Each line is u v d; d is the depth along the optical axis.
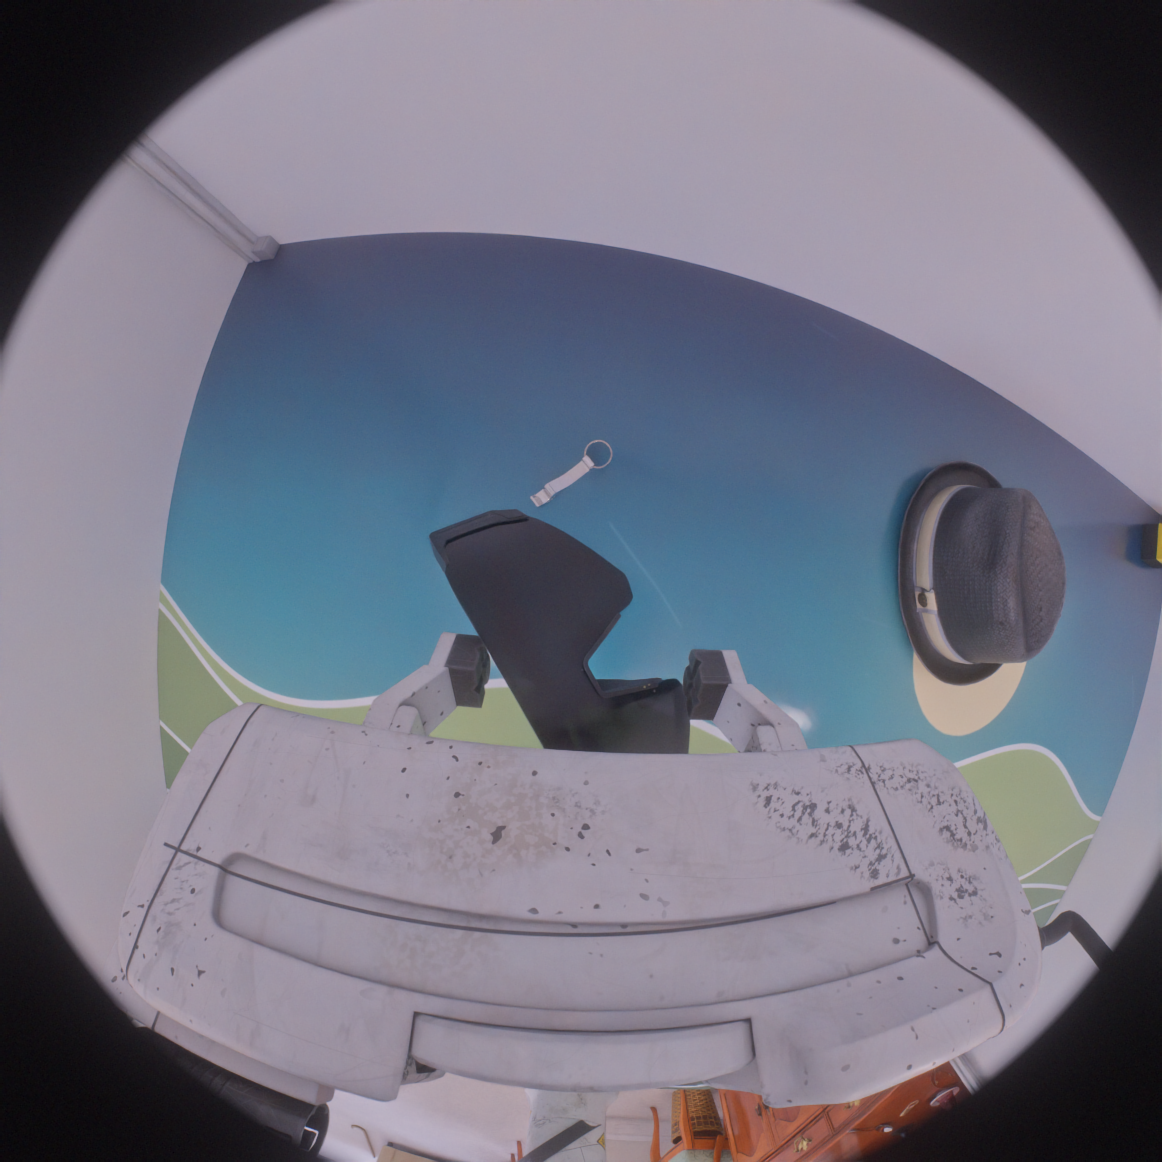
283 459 0.421
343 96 0.193
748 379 0.405
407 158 0.279
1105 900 0.332
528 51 0.166
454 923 0.057
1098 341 0.219
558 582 0.141
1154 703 0.373
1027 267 0.205
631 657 0.420
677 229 0.350
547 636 0.130
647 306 0.404
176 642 0.437
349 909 0.055
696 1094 1.281
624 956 0.055
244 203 0.311
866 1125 0.534
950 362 0.389
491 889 0.061
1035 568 0.302
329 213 0.356
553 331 0.408
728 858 0.069
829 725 0.418
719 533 0.413
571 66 0.177
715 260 0.385
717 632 0.417
